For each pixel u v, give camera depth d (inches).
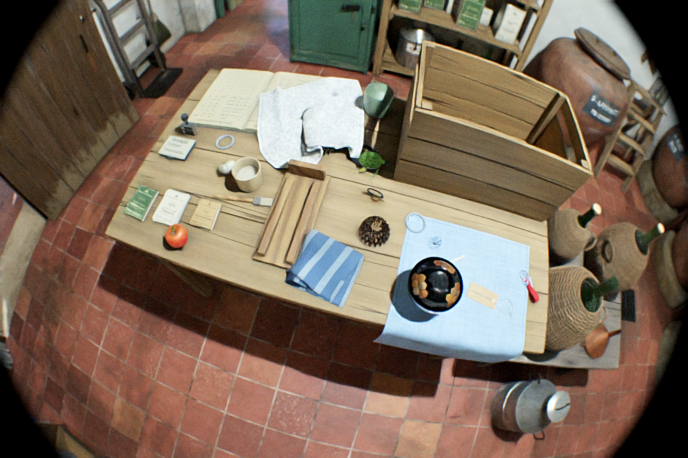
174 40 98.15
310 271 29.79
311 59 88.67
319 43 82.92
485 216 34.28
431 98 38.82
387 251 31.98
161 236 31.57
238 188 34.47
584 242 41.01
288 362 54.97
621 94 49.86
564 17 60.16
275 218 31.59
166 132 38.07
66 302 55.45
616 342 41.18
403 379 54.22
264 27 102.48
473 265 31.58
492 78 32.82
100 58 55.10
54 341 50.73
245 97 40.17
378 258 31.62
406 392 53.11
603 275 41.33
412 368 55.16
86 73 53.61
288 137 36.36
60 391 45.59
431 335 28.44
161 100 83.77
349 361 55.54
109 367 50.67
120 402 47.67
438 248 32.22
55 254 60.36
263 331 57.24
